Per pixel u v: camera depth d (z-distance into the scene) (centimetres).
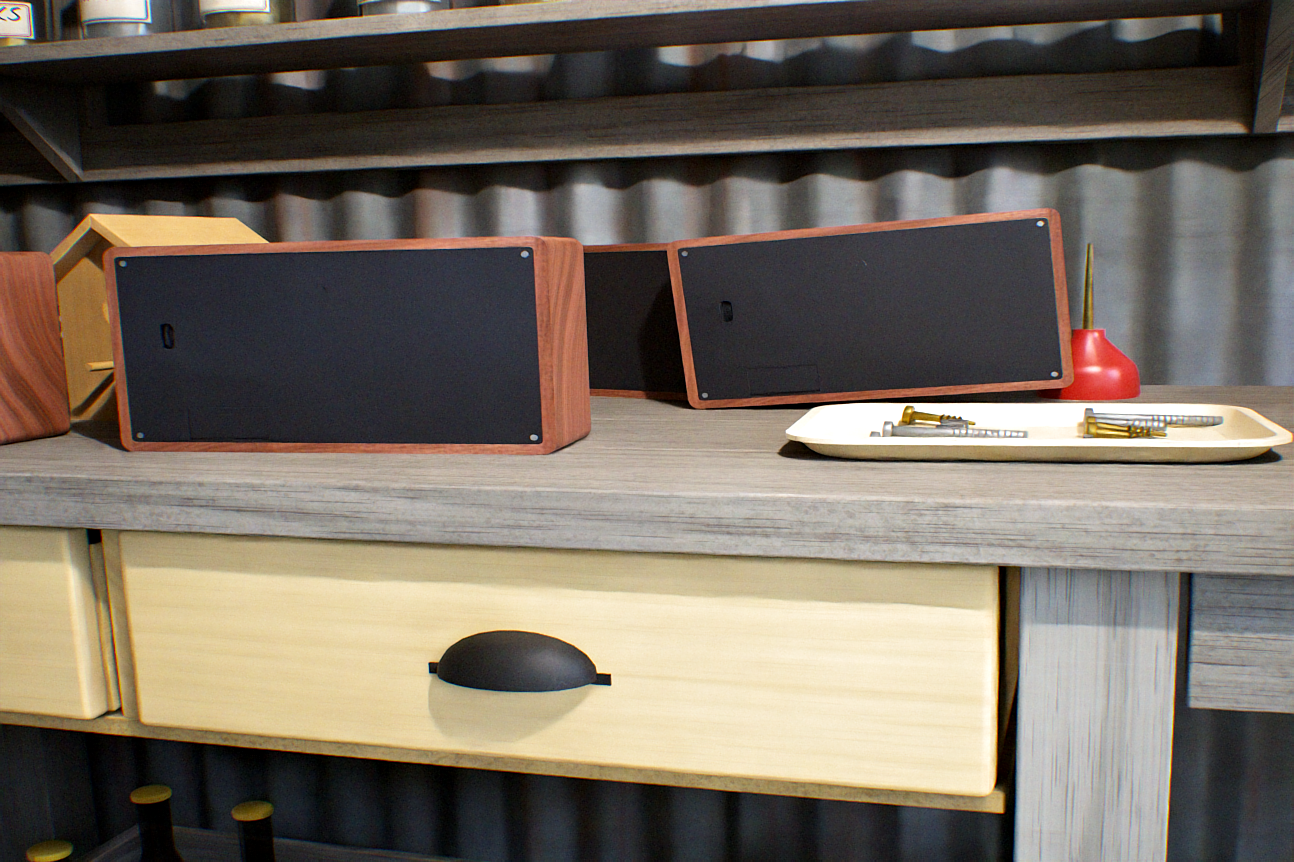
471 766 77.6
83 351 104.1
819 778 69.9
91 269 102.3
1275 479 66.7
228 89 141.5
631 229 132.8
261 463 79.4
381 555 74.4
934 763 68.1
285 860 119.4
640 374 113.8
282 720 78.1
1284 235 116.2
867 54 124.2
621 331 114.1
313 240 142.3
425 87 135.0
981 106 117.5
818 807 137.5
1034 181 122.3
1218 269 119.4
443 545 73.4
